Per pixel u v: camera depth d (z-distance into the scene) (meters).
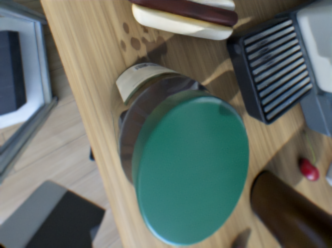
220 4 0.246
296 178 0.313
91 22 0.216
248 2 0.322
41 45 0.806
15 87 0.677
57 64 0.934
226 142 0.101
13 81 0.670
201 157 0.093
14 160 0.459
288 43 0.283
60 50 0.205
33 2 0.928
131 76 0.173
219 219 0.095
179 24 0.218
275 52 0.269
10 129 0.834
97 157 0.206
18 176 0.826
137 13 0.198
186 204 0.088
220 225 0.095
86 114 0.204
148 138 0.087
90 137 0.206
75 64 0.204
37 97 0.769
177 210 0.086
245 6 0.318
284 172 0.304
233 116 0.106
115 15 0.228
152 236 0.213
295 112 0.333
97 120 0.205
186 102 0.096
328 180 0.337
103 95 0.211
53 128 0.894
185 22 0.222
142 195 0.082
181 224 0.087
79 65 0.205
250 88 0.253
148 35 0.242
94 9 0.219
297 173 0.315
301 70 0.302
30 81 0.767
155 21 0.205
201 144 0.095
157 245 0.214
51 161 0.877
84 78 0.206
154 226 0.082
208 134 0.097
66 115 0.921
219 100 0.104
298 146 0.325
